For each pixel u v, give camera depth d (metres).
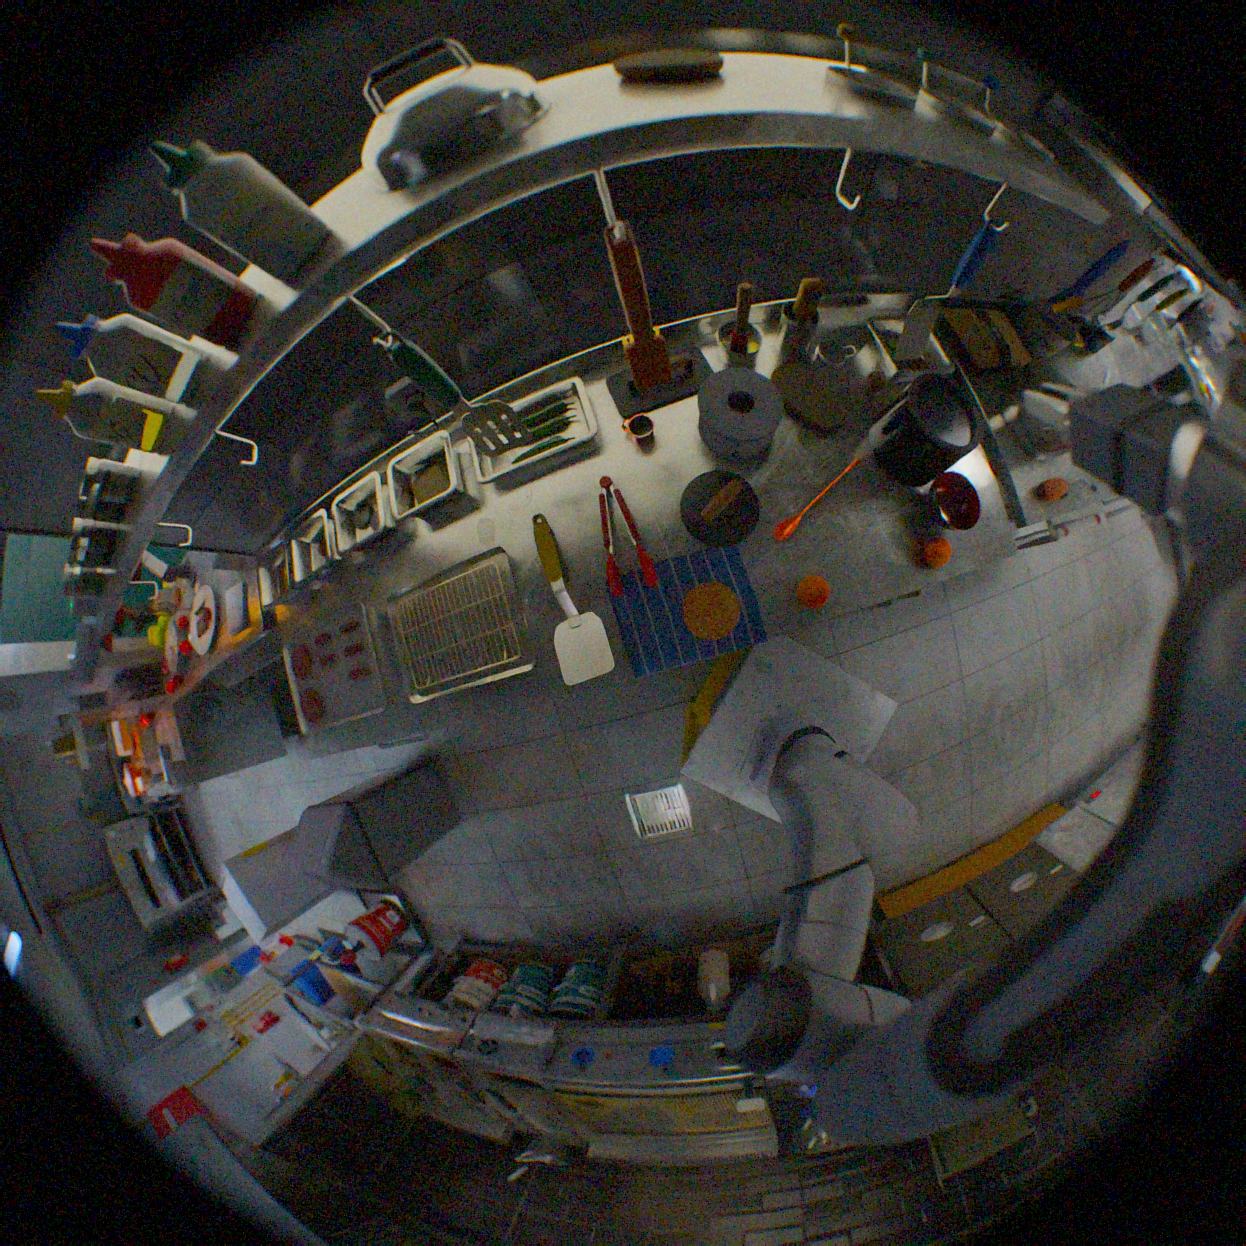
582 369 0.707
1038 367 0.408
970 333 0.516
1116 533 1.090
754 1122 0.671
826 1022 0.190
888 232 0.377
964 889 1.125
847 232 0.397
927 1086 0.069
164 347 0.128
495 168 0.128
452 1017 1.109
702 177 0.302
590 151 0.131
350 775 1.921
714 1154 0.577
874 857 1.448
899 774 1.428
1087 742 1.181
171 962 1.263
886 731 1.438
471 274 0.405
